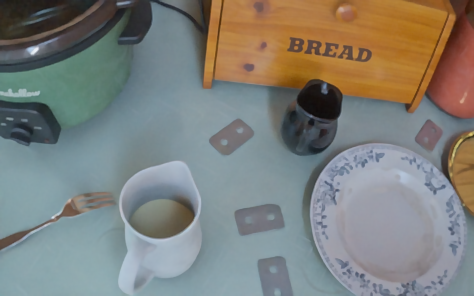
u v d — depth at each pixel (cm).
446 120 67.6
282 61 60.0
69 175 53.2
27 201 50.3
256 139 60.2
